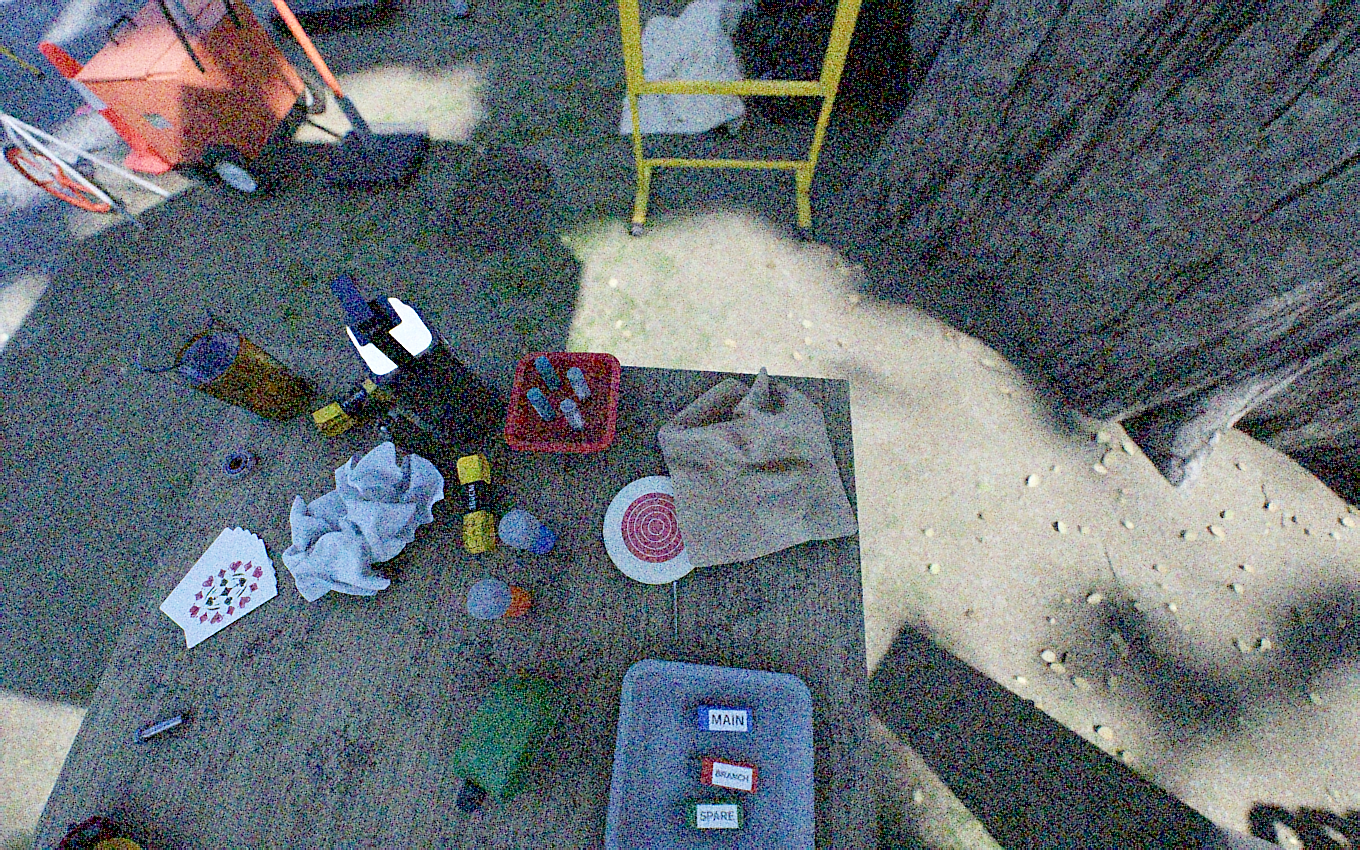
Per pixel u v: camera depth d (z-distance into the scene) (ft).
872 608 3.658
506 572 1.309
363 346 1.006
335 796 1.113
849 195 5.334
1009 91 3.517
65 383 4.819
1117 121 3.245
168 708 1.200
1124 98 3.130
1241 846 2.816
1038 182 3.838
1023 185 3.937
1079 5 2.967
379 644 1.246
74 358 4.947
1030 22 3.169
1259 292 2.922
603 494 1.388
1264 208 2.738
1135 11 2.832
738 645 1.214
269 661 1.238
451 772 1.125
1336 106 2.363
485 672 1.211
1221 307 3.118
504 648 1.232
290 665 1.233
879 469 4.100
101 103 5.471
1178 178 3.116
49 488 4.335
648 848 1.033
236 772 1.138
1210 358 3.412
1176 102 2.964
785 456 1.366
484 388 1.350
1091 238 3.761
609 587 1.283
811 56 5.402
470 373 1.260
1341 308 2.782
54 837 1.091
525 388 1.473
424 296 5.062
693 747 1.121
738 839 1.047
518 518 1.104
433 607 1.279
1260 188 2.726
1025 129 3.622
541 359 1.373
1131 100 3.115
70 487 4.330
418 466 1.343
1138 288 3.511
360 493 1.390
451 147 6.045
